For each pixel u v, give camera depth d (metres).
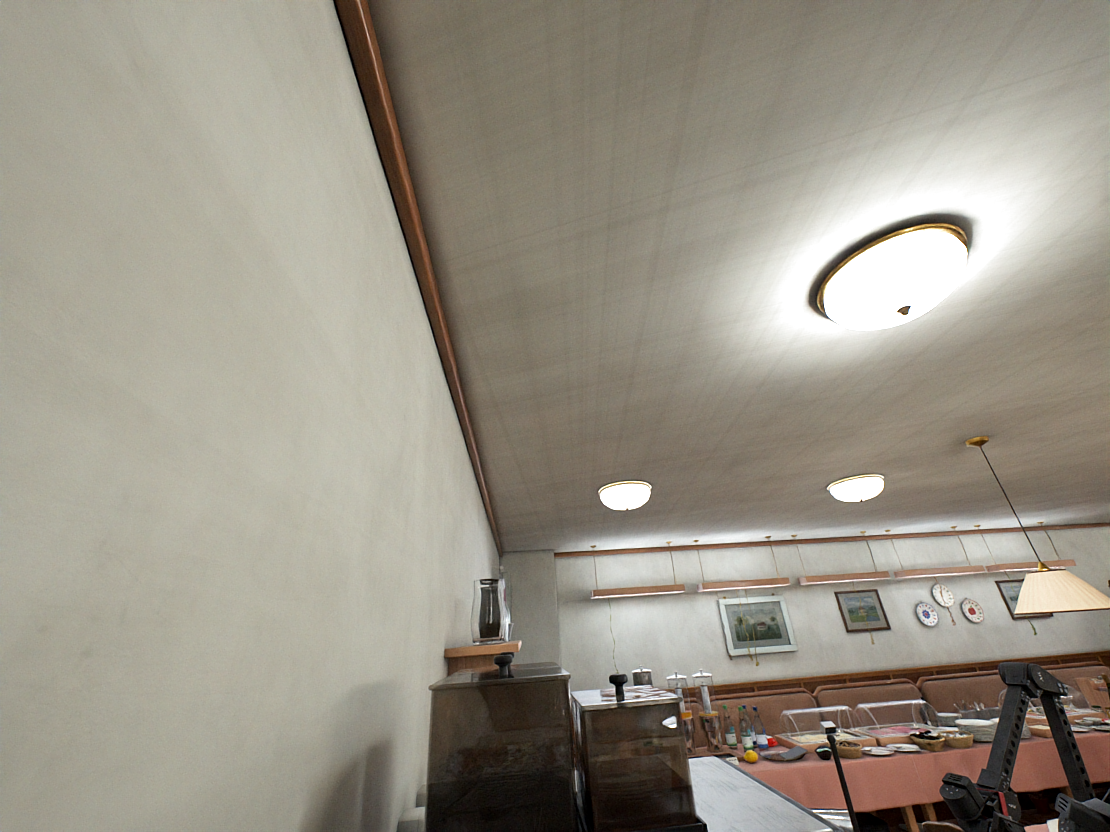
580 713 0.548
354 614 0.600
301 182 0.480
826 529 4.648
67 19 0.230
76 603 0.227
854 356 1.558
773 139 0.835
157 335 0.282
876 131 0.834
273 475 0.411
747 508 3.546
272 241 0.420
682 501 3.212
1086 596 1.942
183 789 0.294
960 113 0.814
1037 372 1.760
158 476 0.280
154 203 0.282
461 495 1.731
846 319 1.202
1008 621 4.916
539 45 0.678
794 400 1.842
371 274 0.708
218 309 0.341
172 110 0.299
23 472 0.204
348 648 0.577
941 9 0.670
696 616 4.682
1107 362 1.723
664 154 0.847
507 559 4.554
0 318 0.196
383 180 0.787
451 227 0.964
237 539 0.357
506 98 0.741
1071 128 0.854
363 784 0.617
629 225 0.990
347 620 0.576
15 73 0.205
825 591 4.903
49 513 0.215
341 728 0.548
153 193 0.282
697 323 1.328
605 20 0.656
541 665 0.741
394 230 0.852
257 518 0.384
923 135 0.847
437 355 1.282
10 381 0.200
